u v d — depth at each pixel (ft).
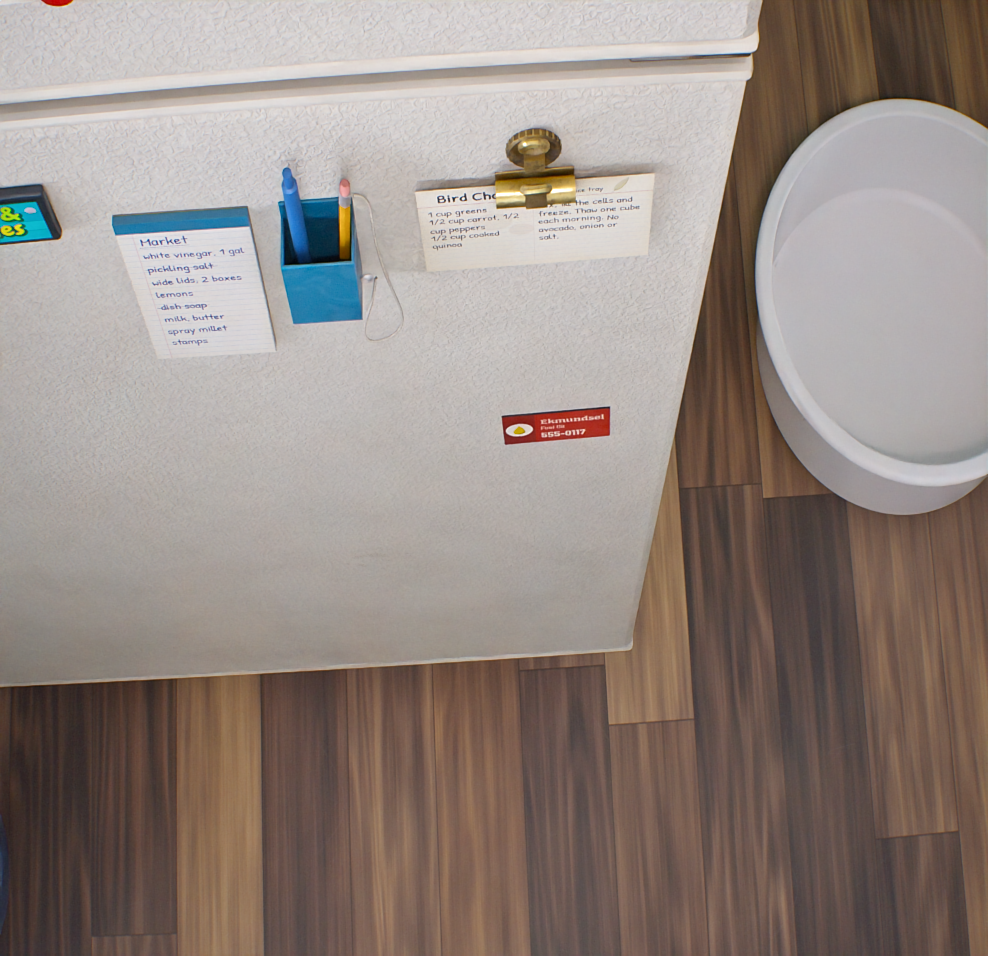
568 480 5.026
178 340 4.059
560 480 5.022
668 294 4.072
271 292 3.939
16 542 5.179
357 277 3.686
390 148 3.457
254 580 5.595
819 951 6.564
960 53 7.613
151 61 3.140
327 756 6.762
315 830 6.683
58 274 3.794
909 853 6.665
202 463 4.753
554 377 4.425
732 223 7.378
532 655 6.491
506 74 3.292
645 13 3.120
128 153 3.399
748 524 7.021
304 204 3.600
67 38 3.056
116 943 6.558
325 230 3.698
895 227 7.362
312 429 4.605
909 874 6.642
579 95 3.340
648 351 4.328
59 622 5.847
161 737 6.777
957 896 6.618
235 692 6.827
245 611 5.856
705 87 3.342
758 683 6.846
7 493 4.847
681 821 6.699
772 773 6.750
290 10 3.043
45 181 3.461
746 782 6.740
